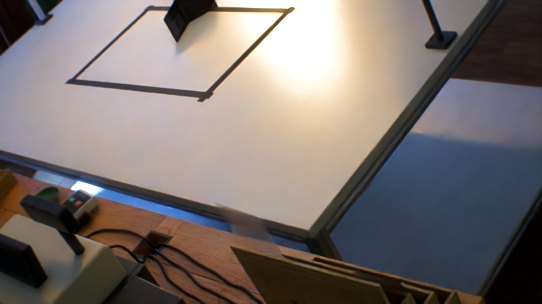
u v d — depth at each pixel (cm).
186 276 174.5
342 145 196.4
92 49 296.8
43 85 292.1
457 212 257.3
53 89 285.9
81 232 202.5
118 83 267.9
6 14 518.1
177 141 227.4
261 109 221.9
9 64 321.2
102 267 160.9
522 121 275.0
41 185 227.4
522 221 244.8
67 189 220.0
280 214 187.3
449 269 241.7
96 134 249.2
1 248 162.9
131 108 252.0
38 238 172.1
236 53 250.1
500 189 256.5
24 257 156.7
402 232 261.0
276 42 245.1
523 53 341.5
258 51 245.5
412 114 201.0
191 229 185.6
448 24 215.5
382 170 286.8
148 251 190.7
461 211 256.8
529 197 248.7
